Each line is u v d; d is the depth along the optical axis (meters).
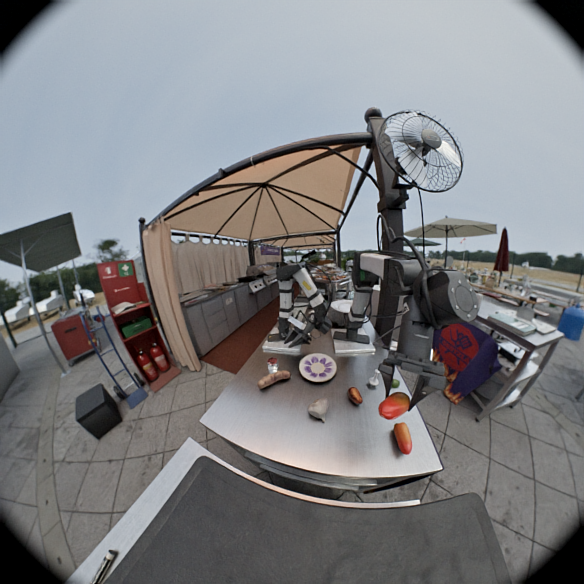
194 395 0.980
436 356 0.987
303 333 0.537
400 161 0.236
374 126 0.374
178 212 1.421
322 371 0.453
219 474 0.076
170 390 0.963
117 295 0.866
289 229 3.350
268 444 0.215
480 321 0.544
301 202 2.320
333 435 0.228
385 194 0.465
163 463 0.320
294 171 1.255
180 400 0.883
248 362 0.531
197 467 0.076
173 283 1.089
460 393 0.529
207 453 0.170
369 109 0.342
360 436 0.211
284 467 0.291
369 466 0.138
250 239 3.864
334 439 0.217
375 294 1.990
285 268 0.551
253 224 3.134
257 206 2.543
